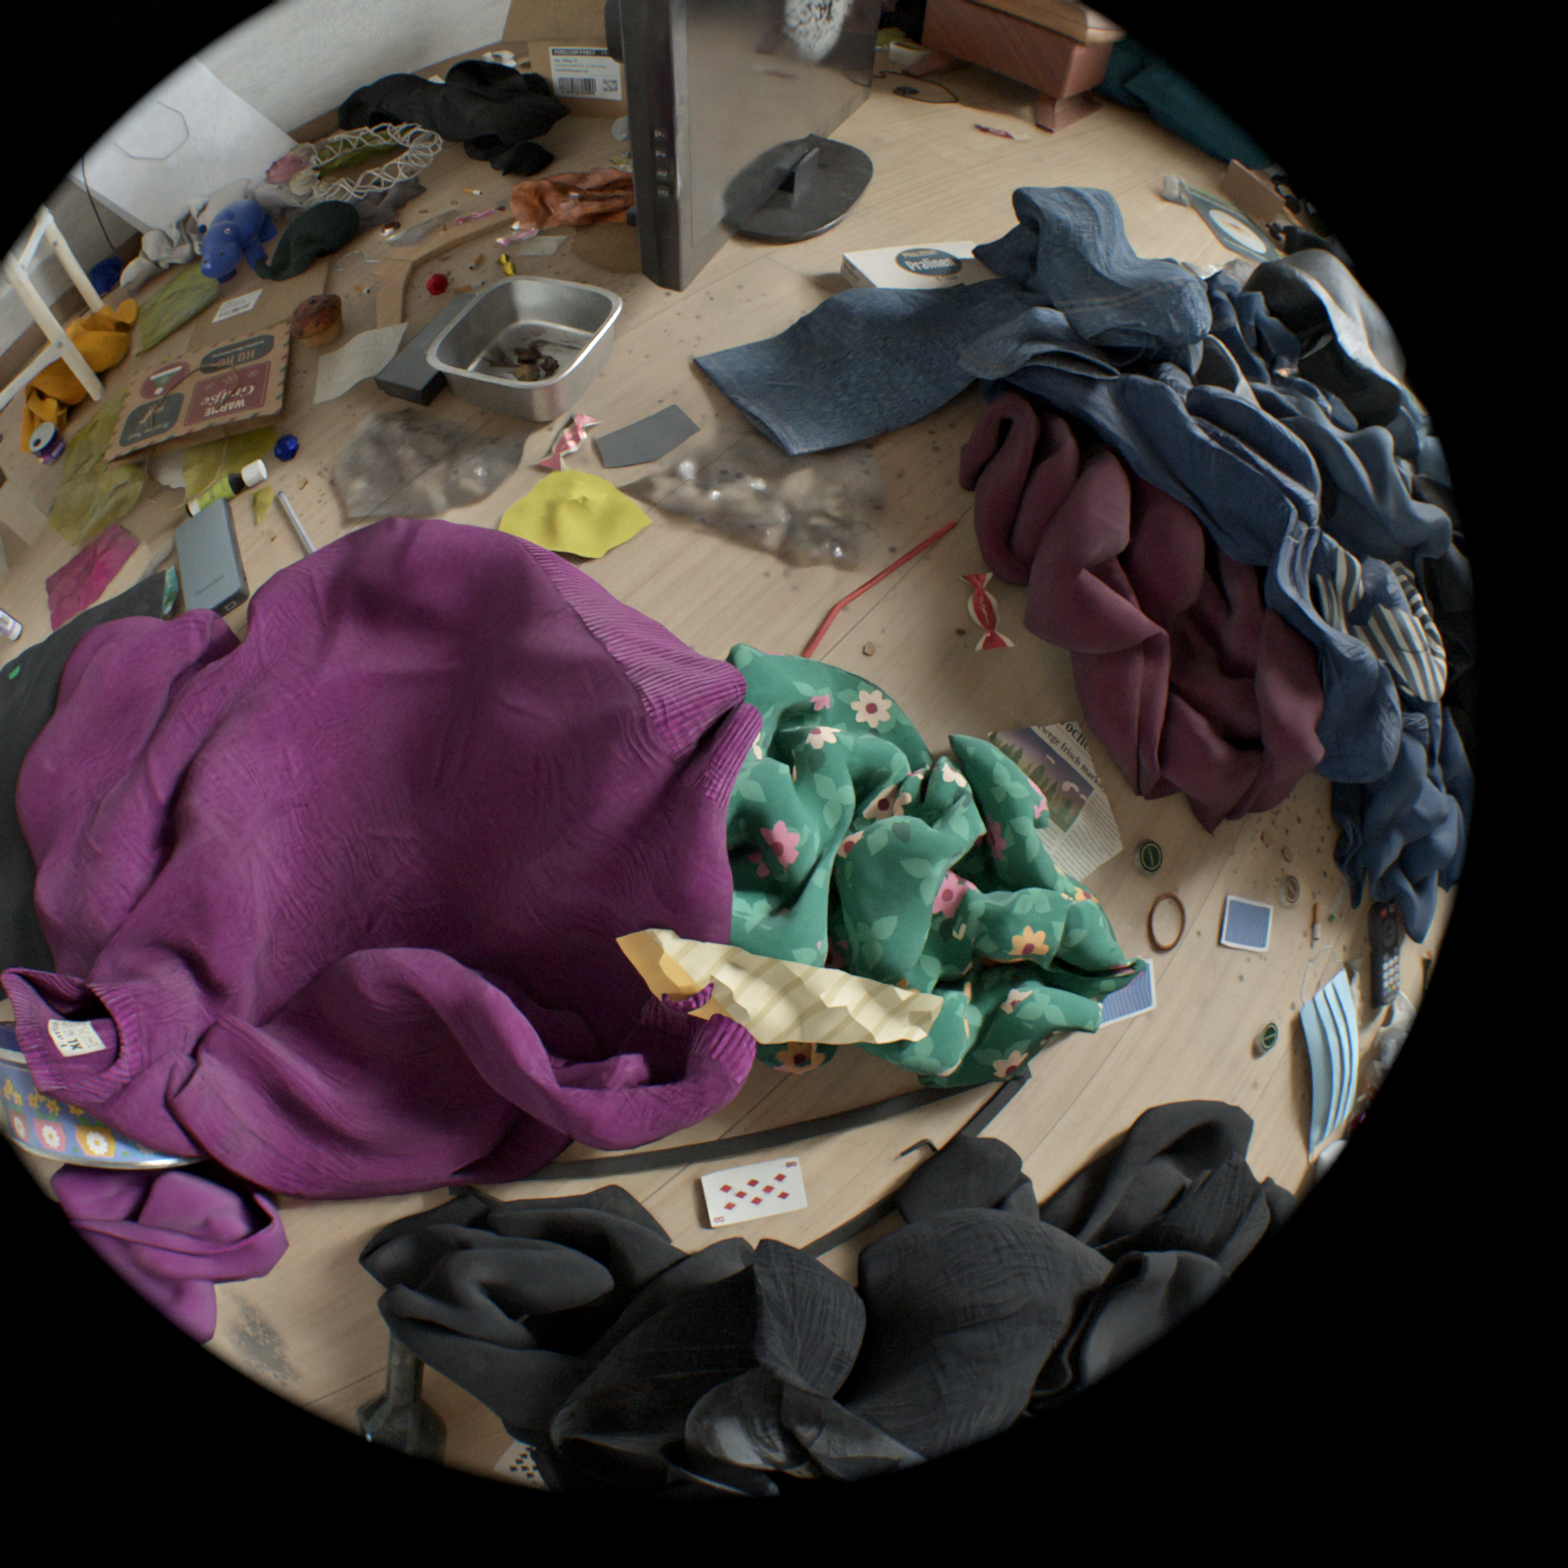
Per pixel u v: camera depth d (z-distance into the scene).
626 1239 0.360
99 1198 0.290
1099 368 0.506
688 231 0.595
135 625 0.486
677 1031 0.413
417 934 0.466
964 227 0.789
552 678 0.460
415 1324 0.310
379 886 0.465
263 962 0.445
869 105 0.975
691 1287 0.327
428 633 0.547
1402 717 0.402
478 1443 0.306
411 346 0.663
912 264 0.698
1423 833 0.393
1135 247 0.810
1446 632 0.461
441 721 0.520
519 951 0.438
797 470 0.618
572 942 0.433
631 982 0.430
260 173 0.873
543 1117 0.383
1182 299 0.461
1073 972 0.447
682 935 0.387
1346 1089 0.355
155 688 0.463
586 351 0.592
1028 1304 0.227
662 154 0.494
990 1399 0.186
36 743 0.416
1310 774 0.495
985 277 0.695
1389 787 0.405
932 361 0.608
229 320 0.757
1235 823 0.485
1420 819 0.392
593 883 0.413
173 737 0.449
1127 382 0.488
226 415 0.638
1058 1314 0.218
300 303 0.682
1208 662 0.485
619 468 0.623
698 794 0.382
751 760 0.478
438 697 0.531
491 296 0.645
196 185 0.796
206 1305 0.272
